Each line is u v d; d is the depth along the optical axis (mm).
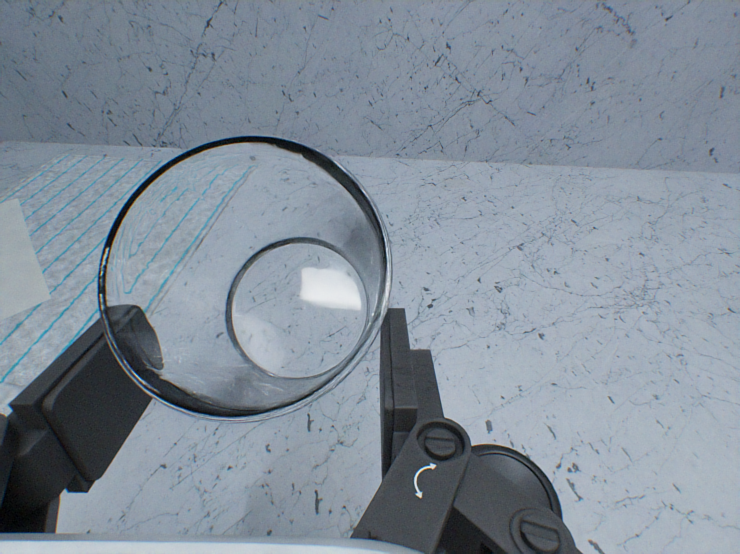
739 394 351
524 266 474
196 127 675
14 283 465
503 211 554
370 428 337
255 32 554
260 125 656
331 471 312
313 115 632
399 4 508
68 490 96
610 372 370
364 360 385
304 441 330
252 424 341
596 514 287
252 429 338
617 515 287
